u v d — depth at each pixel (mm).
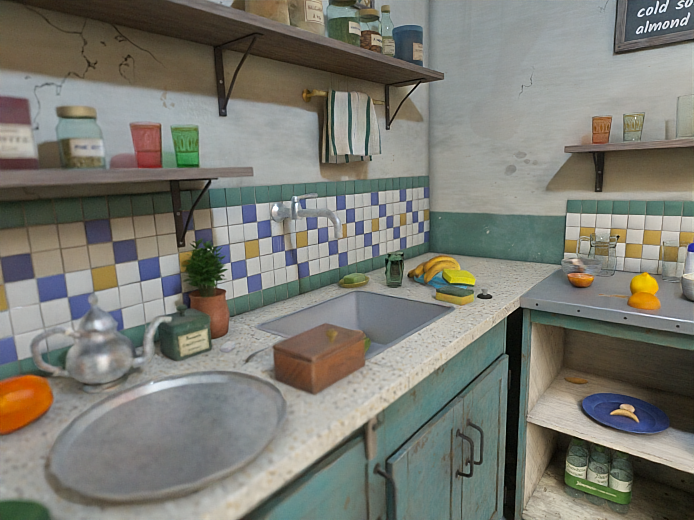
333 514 748
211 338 1053
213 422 694
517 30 1666
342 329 892
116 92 940
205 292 1070
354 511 796
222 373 834
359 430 884
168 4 824
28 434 686
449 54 1847
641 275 1227
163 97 1020
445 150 1929
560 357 1696
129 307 998
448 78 1866
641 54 1443
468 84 1817
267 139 1266
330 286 1508
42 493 555
